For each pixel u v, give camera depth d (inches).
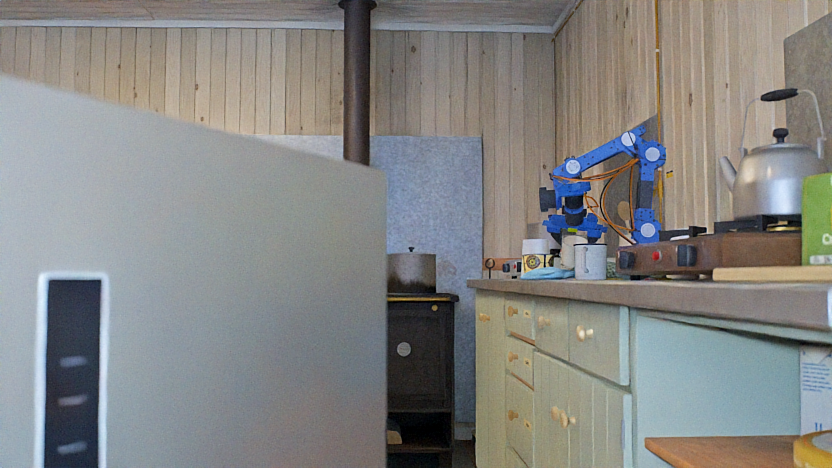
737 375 53.63
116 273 18.97
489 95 176.03
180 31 173.58
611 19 133.65
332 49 175.23
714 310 35.70
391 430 148.98
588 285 57.32
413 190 172.60
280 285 24.94
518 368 94.45
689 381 53.44
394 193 172.37
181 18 172.67
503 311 105.17
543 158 175.79
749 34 83.40
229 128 172.86
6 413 16.21
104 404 18.52
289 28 174.45
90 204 18.32
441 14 170.09
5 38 171.66
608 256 134.44
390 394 143.56
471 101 175.76
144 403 19.67
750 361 53.72
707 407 53.40
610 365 57.02
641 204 91.62
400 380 143.79
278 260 24.88
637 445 53.07
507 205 174.79
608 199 134.58
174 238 20.77
